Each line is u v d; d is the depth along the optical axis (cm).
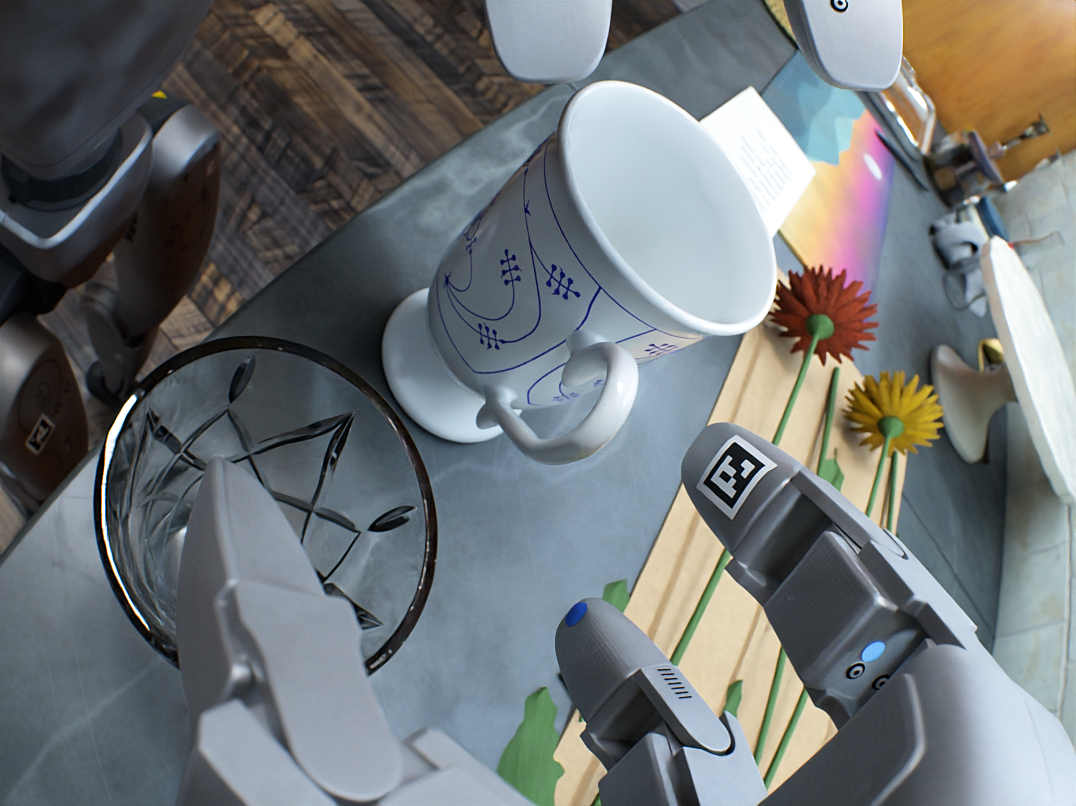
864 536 12.0
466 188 32.4
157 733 16.1
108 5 17.2
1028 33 98.8
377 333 26.8
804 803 7.2
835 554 11.2
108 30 18.7
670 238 23.9
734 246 22.0
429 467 26.3
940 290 75.0
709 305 21.9
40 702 13.7
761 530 13.6
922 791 5.4
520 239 18.4
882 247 65.0
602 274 17.0
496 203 19.8
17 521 74.4
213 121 118.7
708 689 31.1
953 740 5.8
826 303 40.6
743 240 21.8
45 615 15.0
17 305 32.3
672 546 32.8
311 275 25.6
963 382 62.5
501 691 24.7
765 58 65.2
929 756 5.8
